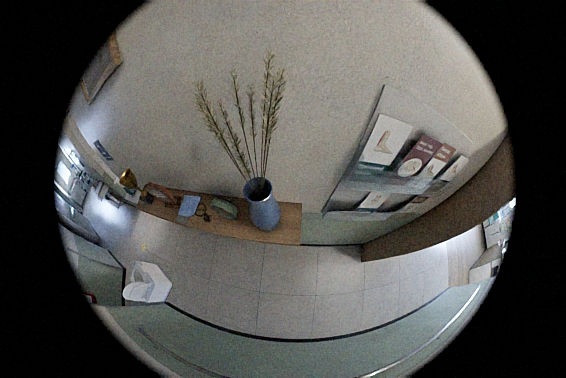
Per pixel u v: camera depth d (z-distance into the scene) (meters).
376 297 1.065
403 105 0.175
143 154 0.358
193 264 1.283
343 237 1.095
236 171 0.416
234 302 1.092
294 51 0.144
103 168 0.756
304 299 1.146
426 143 0.209
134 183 0.406
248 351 0.553
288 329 0.933
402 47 0.089
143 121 0.235
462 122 0.127
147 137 0.288
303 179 0.422
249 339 0.769
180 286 1.088
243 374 0.243
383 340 0.490
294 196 0.518
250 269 1.326
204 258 1.345
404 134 0.224
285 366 0.393
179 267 1.227
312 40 0.126
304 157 0.343
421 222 0.629
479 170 0.194
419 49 0.074
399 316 0.814
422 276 1.068
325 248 1.468
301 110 0.236
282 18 0.097
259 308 1.077
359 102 0.202
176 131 0.281
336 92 0.196
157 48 0.093
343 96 0.199
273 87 0.106
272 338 0.843
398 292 1.035
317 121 0.253
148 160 0.390
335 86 0.187
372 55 0.123
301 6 0.077
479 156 0.155
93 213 1.247
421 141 0.210
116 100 0.142
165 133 0.283
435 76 0.096
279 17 0.096
